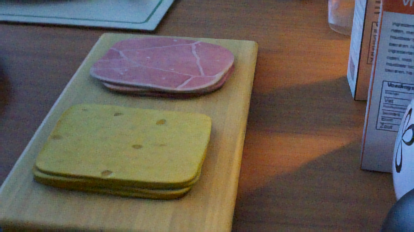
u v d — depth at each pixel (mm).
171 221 339
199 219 343
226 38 593
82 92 453
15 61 516
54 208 337
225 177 379
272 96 501
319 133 458
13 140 413
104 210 340
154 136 391
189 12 643
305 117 477
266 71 539
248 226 362
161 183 351
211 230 336
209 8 657
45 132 402
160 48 511
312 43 599
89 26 586
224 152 402
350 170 420
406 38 369
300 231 362
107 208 342
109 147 375
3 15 591
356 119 480
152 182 351
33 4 621
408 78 382
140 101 449
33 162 372
